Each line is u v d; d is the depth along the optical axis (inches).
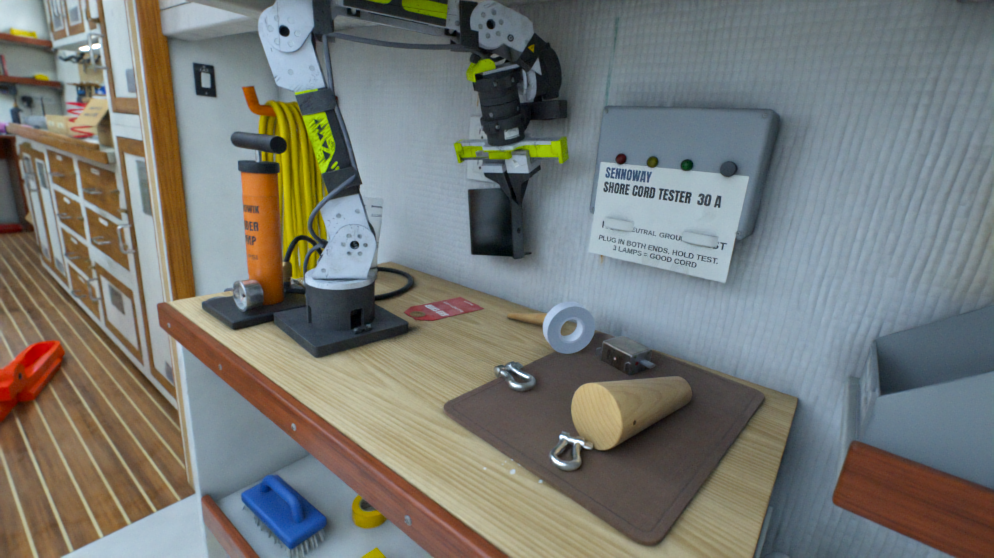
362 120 40.69
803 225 21.76
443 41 33.44
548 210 30.36
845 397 19.62
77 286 89.72
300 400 19.22
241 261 49.32
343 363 22.53
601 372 23.53
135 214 58.67
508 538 13.33
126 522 46.76
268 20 20.26
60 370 72.63
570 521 14.13
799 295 22.35
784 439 19.38
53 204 90.68
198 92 42.60
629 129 23.74
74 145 66.57
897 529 13.55
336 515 32.44
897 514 13.49
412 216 38.76
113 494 50.03
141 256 60.18
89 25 86.24
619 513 14.39
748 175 20.75
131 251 60.80
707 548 13.58
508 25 23.12
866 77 19.48
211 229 46.27
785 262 22.48
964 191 18.24
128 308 68.91
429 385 21.20
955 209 18.48
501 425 18.37
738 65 22.29
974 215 18.18
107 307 77.44
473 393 20.53
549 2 27.81
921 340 18.90
